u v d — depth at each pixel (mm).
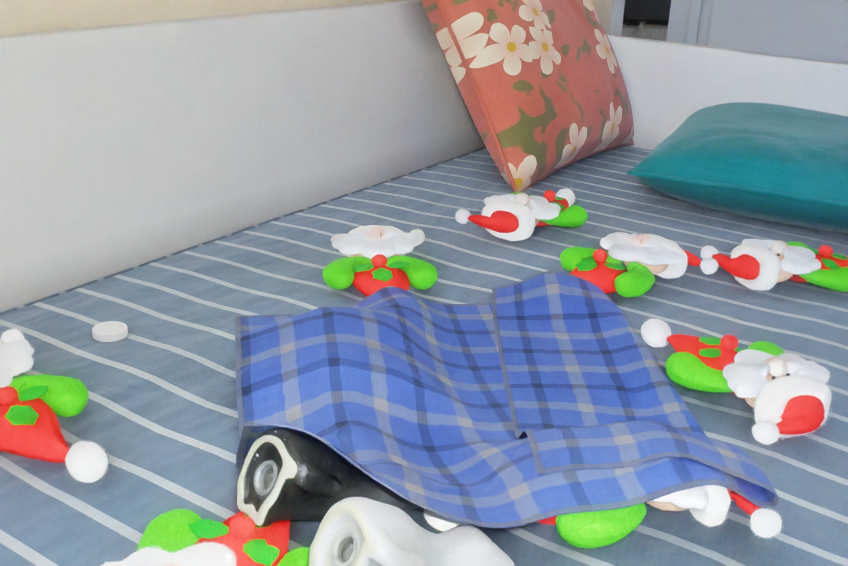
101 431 626
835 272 909
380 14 1221
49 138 846
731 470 535
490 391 703
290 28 1083
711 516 536
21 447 572
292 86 1110
